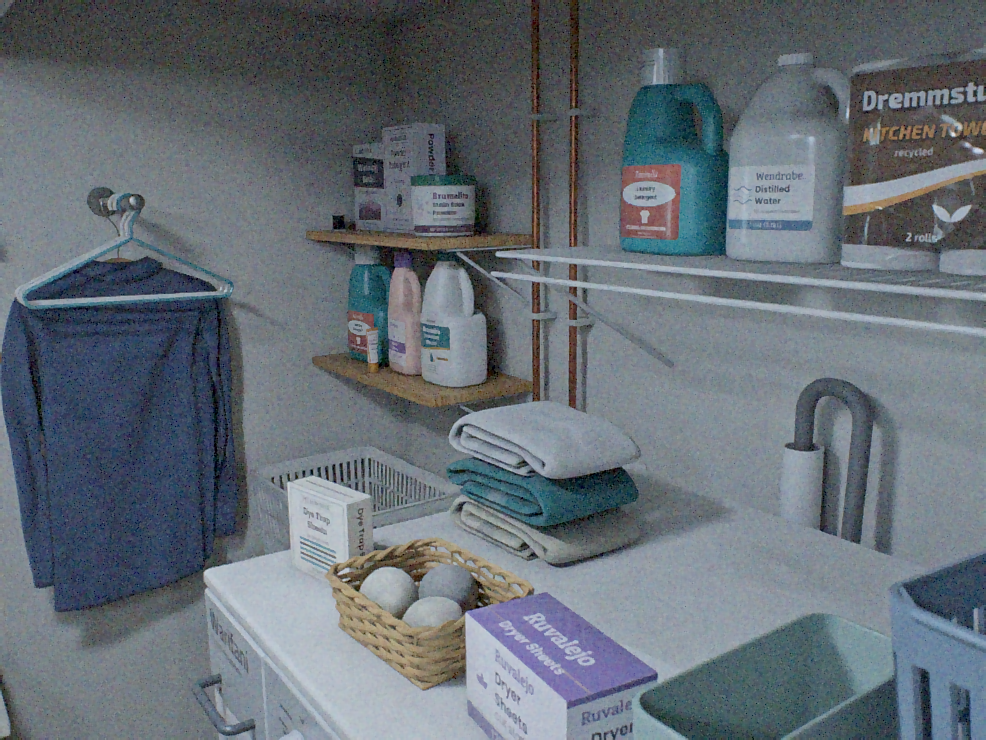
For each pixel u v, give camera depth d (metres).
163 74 2.010
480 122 2.033
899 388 1.260
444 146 2.004
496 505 1.177
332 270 2.309
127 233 1.812
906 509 1.273
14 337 1.776
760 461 1.480
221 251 2.142
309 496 1.086
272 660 0.960
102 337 1.903
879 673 0.610
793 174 1.082
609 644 0.738
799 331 1.387
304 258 2.262
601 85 1.690
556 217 1.847
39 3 1.856
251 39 2.107
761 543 1.201
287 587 1.086
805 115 1.085
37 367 1.832
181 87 2.036
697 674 0.568
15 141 1.868
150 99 2.003
